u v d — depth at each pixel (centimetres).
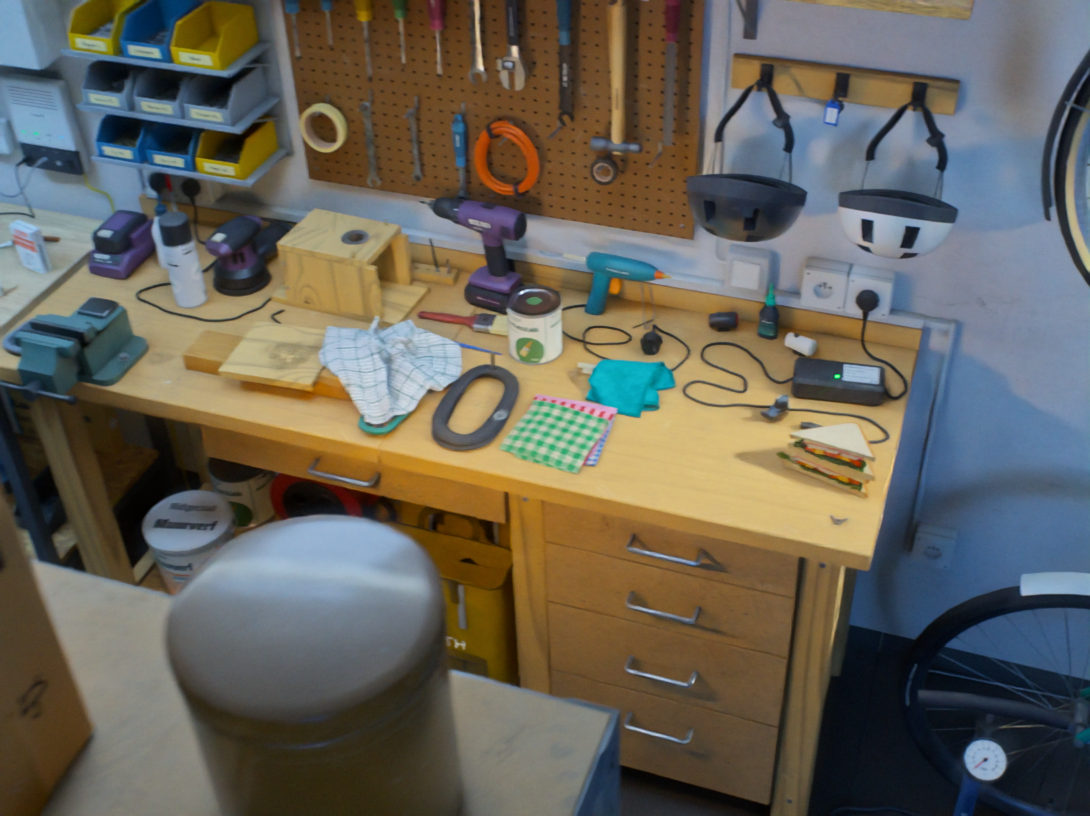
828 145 243.7
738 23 235.4
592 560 245.7
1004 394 263.0
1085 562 281.1
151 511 309.4
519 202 271.2
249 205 296.7
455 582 264.2
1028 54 221.8
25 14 273.7
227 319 273.6
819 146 244.4
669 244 268.1
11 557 76.2
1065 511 275.0
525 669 273.7
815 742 257.4
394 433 244.2
